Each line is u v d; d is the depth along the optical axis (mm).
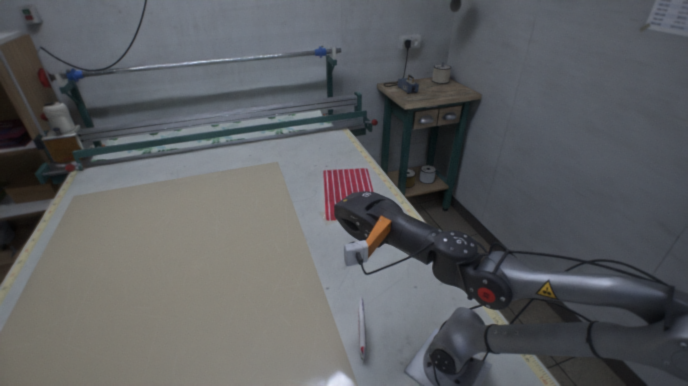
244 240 1057
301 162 1456
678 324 374
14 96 1348
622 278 412
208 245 1040
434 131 2461
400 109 2153
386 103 2224
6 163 1770
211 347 767
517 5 1676
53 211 1189
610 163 1388
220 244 1043
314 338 784
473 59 2053
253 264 974
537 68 1637
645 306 401
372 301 868
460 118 2135
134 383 701
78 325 814
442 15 2119
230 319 827
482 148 2128
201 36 1770
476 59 2028
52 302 869
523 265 509
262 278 932
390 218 617
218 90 1937
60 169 1431
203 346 769
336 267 965
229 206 1202
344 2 1902
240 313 840
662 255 1263
